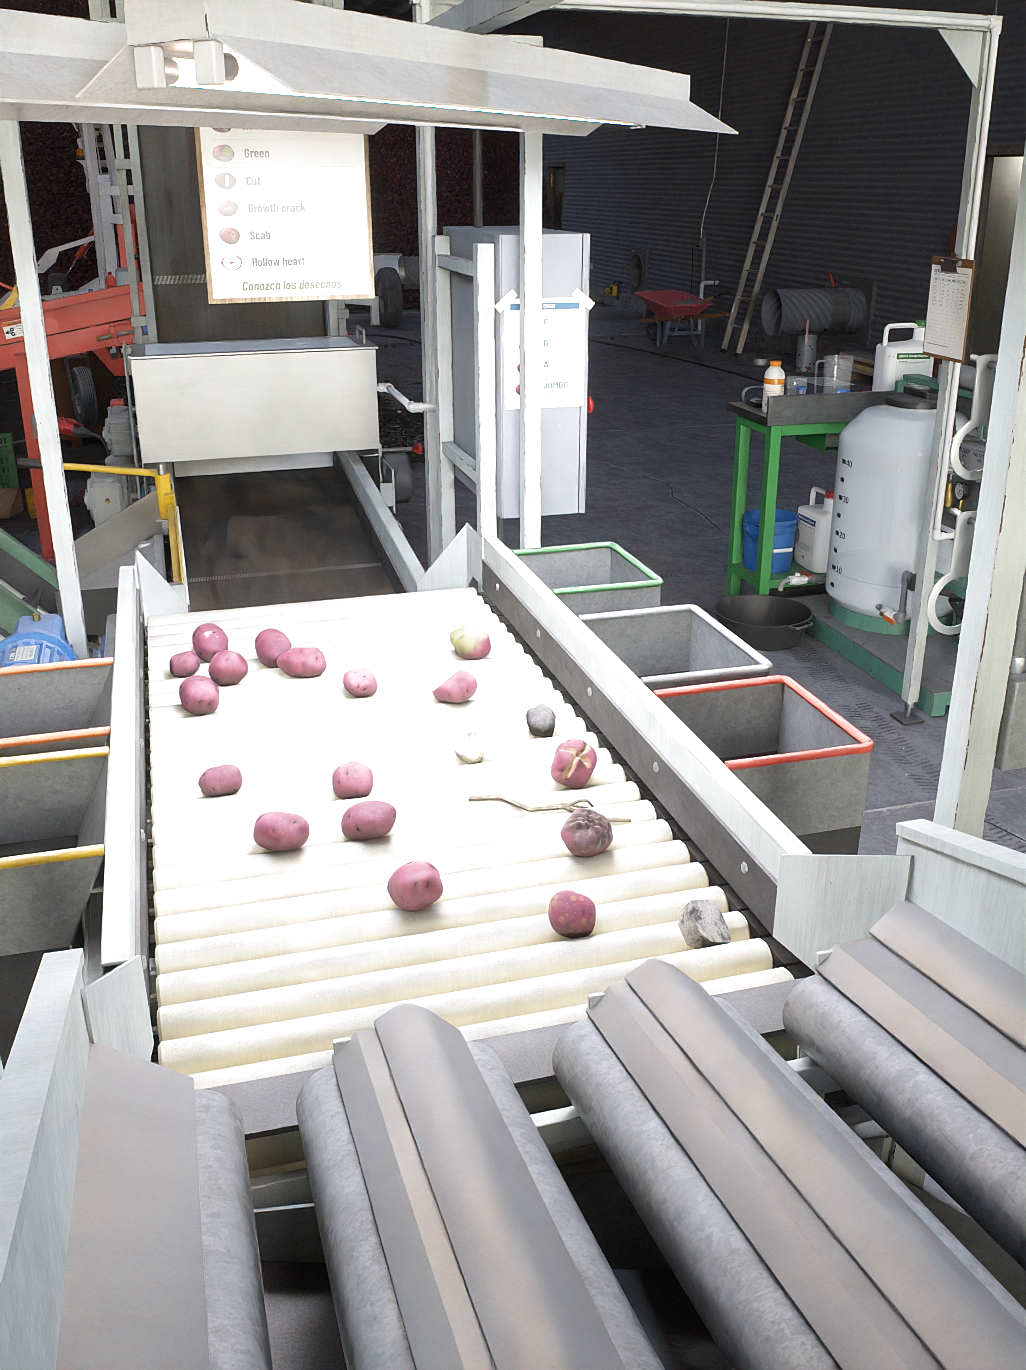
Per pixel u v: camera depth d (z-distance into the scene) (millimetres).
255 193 2418
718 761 1674
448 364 3223
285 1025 1345
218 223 2420
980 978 1110
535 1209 870
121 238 8179
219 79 1186
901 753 4228
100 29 1381
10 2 22119
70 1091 892
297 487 4063
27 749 1744
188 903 1589
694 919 1495
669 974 1157
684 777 1736
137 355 3580
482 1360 722
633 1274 1266
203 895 1597
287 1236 1126
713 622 2188
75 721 2048
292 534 3670
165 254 3933
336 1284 865
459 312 3094
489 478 2911
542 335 2778
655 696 1884
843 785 1732
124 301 6130
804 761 1697
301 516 3813
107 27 1389
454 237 3060
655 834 1757
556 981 1423
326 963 1462
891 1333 726
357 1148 972
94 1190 857
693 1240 877
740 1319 801
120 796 1578
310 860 1689
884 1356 714
